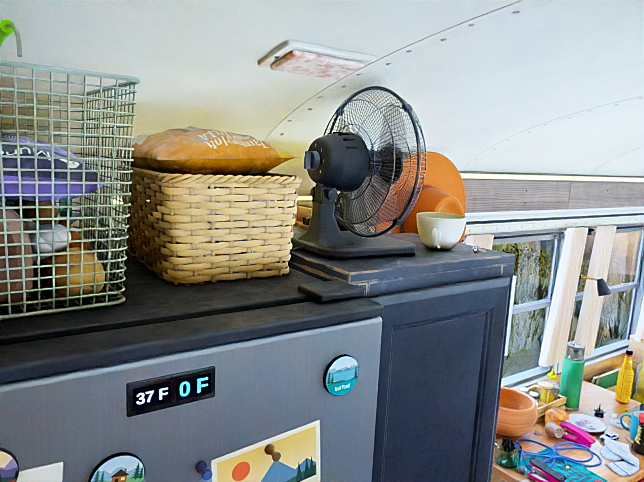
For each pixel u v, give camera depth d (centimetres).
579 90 118.0
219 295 66.2
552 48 86.9
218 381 55.1
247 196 71.5
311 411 62.9
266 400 59.0
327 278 87.3
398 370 90.5
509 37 80.6
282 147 128.5
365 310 65.3
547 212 202.9
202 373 53.7
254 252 76.7
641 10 69.9
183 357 52.5
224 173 74.7
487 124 142.4
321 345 62.1
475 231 185.7
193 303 62.3
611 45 86.1
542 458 177.3
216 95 98.6
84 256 60.5
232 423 56.9
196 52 79.9
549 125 152.1
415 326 90.9
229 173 74.9
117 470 49.9
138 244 82.6
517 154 176.5
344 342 64.1
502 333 104.5
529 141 166.5
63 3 62.1
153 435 52.0
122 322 55.1
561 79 107.8
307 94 104.0
